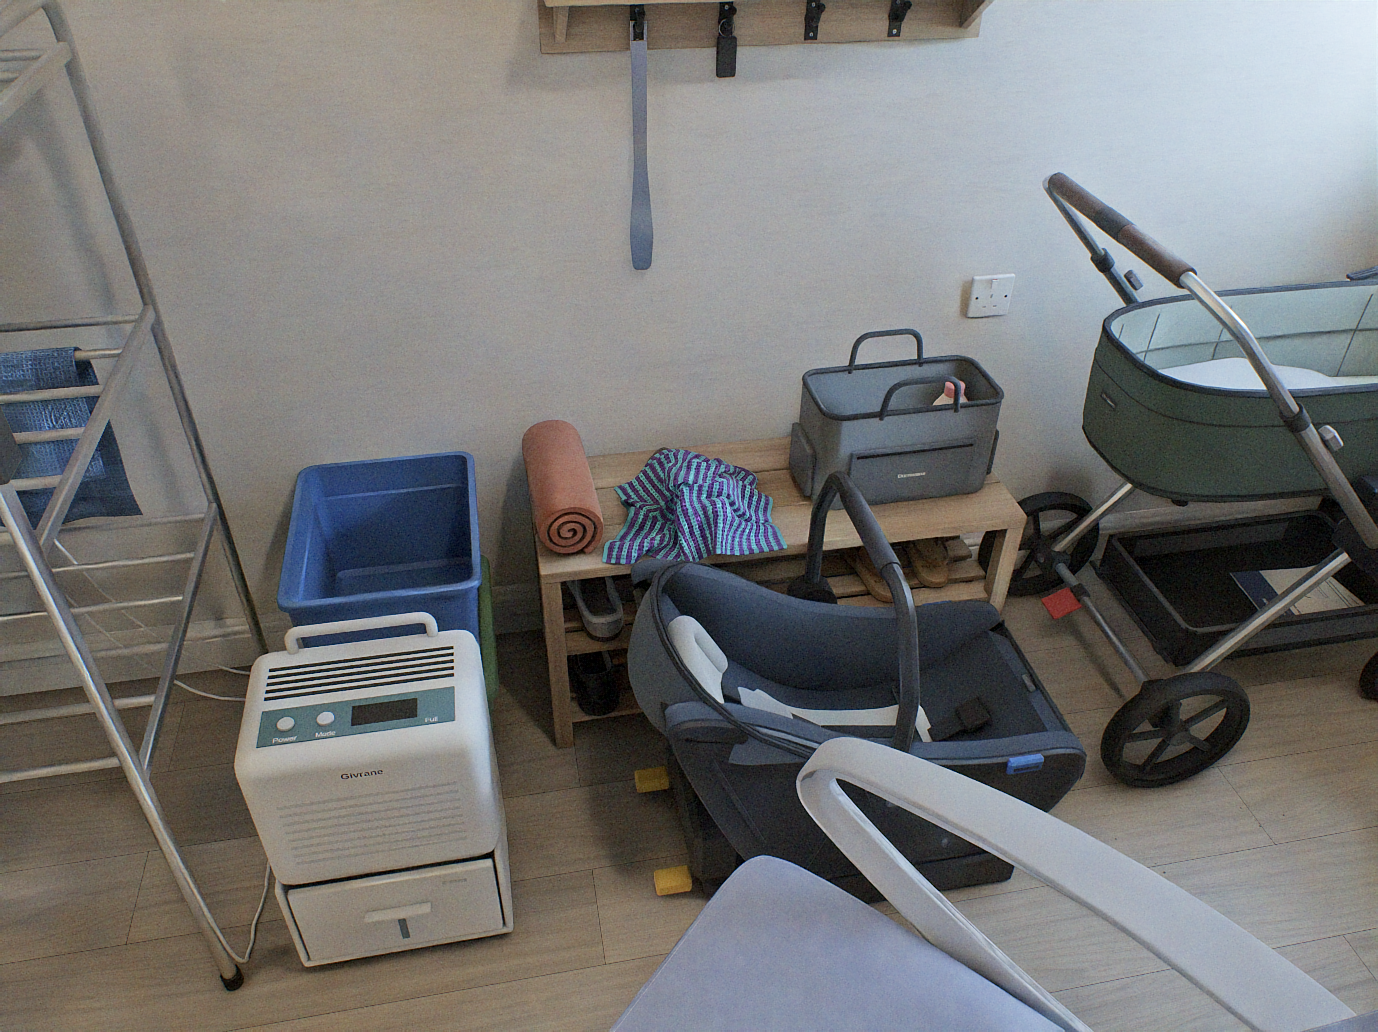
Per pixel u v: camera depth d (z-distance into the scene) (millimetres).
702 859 1703
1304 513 2271
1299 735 2105
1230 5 1800
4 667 1529
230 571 1943
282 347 1837
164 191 1646
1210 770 2033
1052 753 1647
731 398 2081
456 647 1546
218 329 1795
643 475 1950
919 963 1207
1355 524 1671
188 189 1651
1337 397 1646
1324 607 2147
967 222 1950
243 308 1782
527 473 1887
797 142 1797
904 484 1914
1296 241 2119
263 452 1952
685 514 1793
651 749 2060
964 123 1834
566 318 1909
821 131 1793
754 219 1865
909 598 1417
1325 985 1688
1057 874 1060
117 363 1468
